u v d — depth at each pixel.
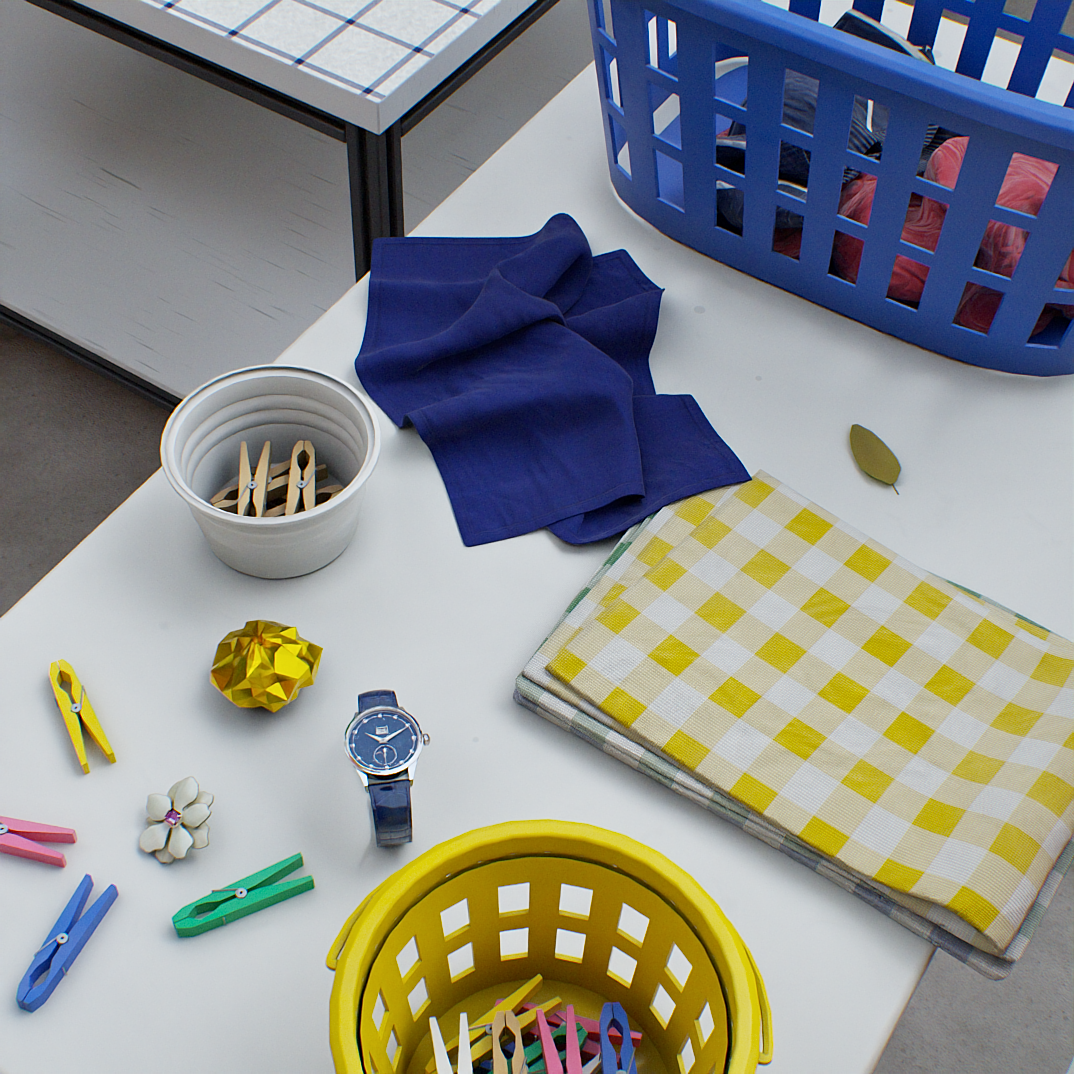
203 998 0.871
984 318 1.184
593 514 1.085
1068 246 1.062
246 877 0.904
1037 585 1.062
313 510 0.984
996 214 1.063
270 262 1.995
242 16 1.440
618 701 0.967
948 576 1.064
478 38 1.464
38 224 2.024
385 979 0.792
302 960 0.886
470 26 1.444
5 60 2.229
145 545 1.059
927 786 0.937
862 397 1.162
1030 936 0.889
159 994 0.872
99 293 1.951
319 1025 0.864
